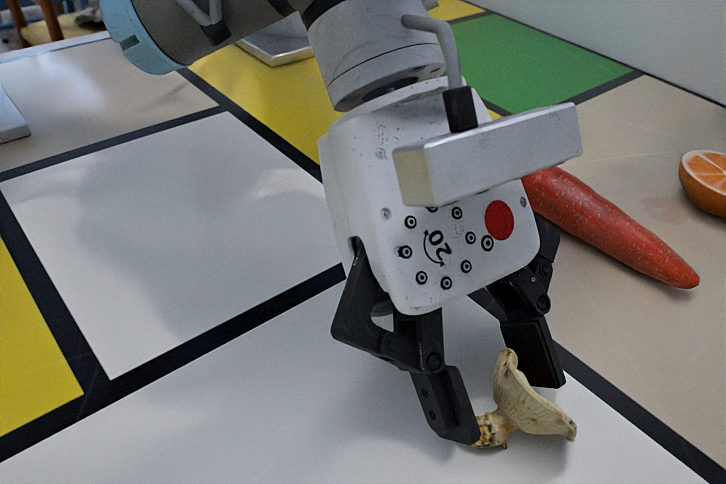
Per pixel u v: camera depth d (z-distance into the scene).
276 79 0.627
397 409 0.317
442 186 0.222
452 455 0.298
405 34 0.269
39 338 0.338
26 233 0.409
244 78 0.624
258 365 0.334
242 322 0.358
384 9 0.267
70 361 0.327
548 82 0.668
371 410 0.316
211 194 0.459
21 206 0.432
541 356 0.307
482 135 0.231
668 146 0.569
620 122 0.602
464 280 0.278
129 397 0.312
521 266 0.301
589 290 0.400
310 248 0.416
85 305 0.360
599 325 0.375
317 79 0.633
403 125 0.270
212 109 0.566
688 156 0.489
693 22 0.648
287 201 0.457
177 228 0.424
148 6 0.294
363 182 0.263
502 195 0.294
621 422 0.318
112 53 0.658
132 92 0.585
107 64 0.634
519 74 0.679
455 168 0.224
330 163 0.280
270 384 0.325
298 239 0.423
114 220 0.426
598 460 0.299
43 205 0.435
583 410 0.323
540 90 0.649
